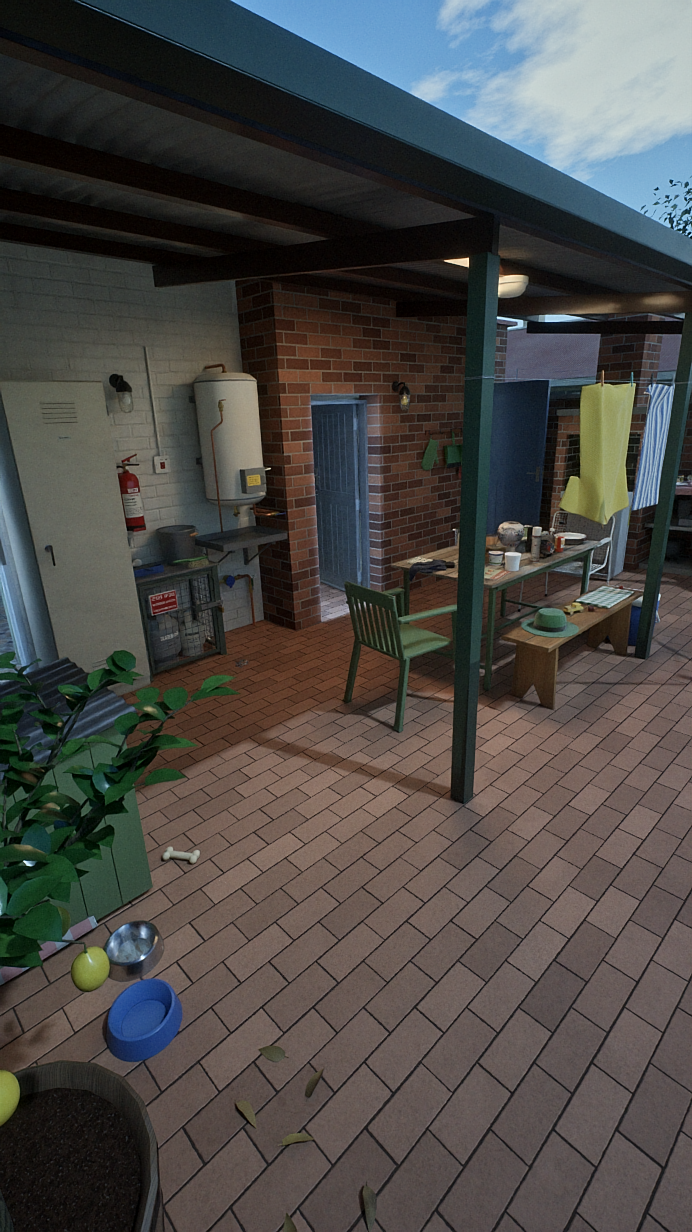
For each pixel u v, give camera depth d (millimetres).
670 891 2116
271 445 4427
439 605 5328
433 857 2321
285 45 1037
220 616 4306
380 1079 1555
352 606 3360
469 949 1919
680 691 3575
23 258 3317
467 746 2531
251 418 4065
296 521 4574
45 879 565
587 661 4044
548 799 2638
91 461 3335
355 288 4338
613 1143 1401
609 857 2286
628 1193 1311
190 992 1811
